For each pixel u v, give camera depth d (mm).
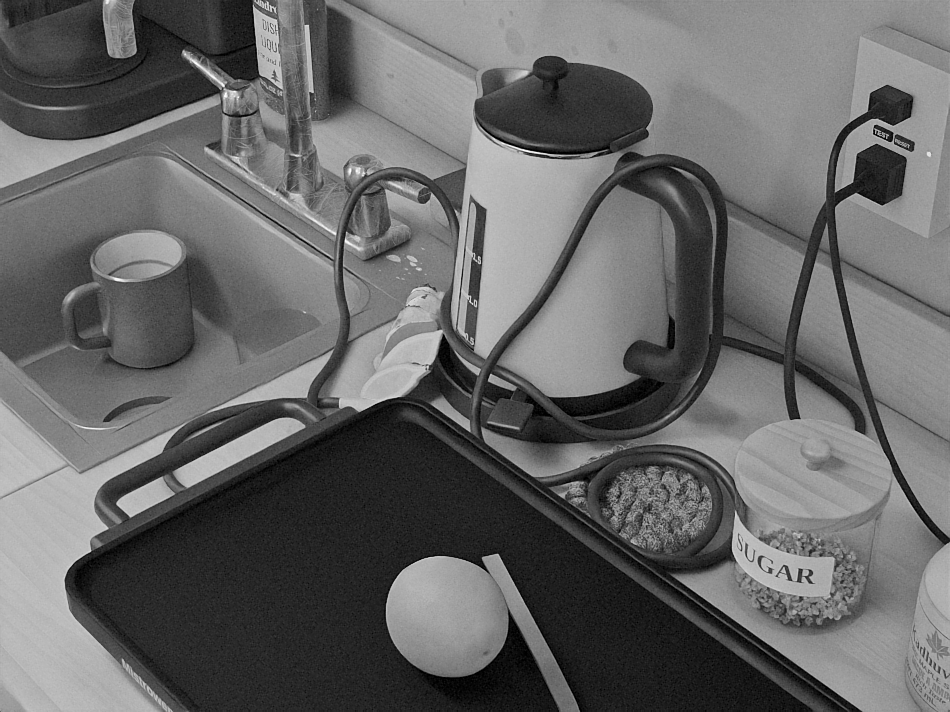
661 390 1266
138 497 1213
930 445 1249
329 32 1644
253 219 1497
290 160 1483
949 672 1012
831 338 1298
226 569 1073
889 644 1095
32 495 1215
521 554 1081
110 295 1538
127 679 1078
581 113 1173
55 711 1058
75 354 1601
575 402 1246
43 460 1245
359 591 1057
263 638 1026
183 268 1551
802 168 1281
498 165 1177
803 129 1265
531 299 1208
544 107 1180
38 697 1067
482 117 1182
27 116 1597
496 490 1128
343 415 1182
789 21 1235
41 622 1118
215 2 1625
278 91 1619
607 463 1209
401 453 1159
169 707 987
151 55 1663
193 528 1103
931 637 1015
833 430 1107
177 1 1660
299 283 1478
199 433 1267
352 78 1645
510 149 1164
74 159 1579
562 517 1103
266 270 1513
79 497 1213
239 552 1085
